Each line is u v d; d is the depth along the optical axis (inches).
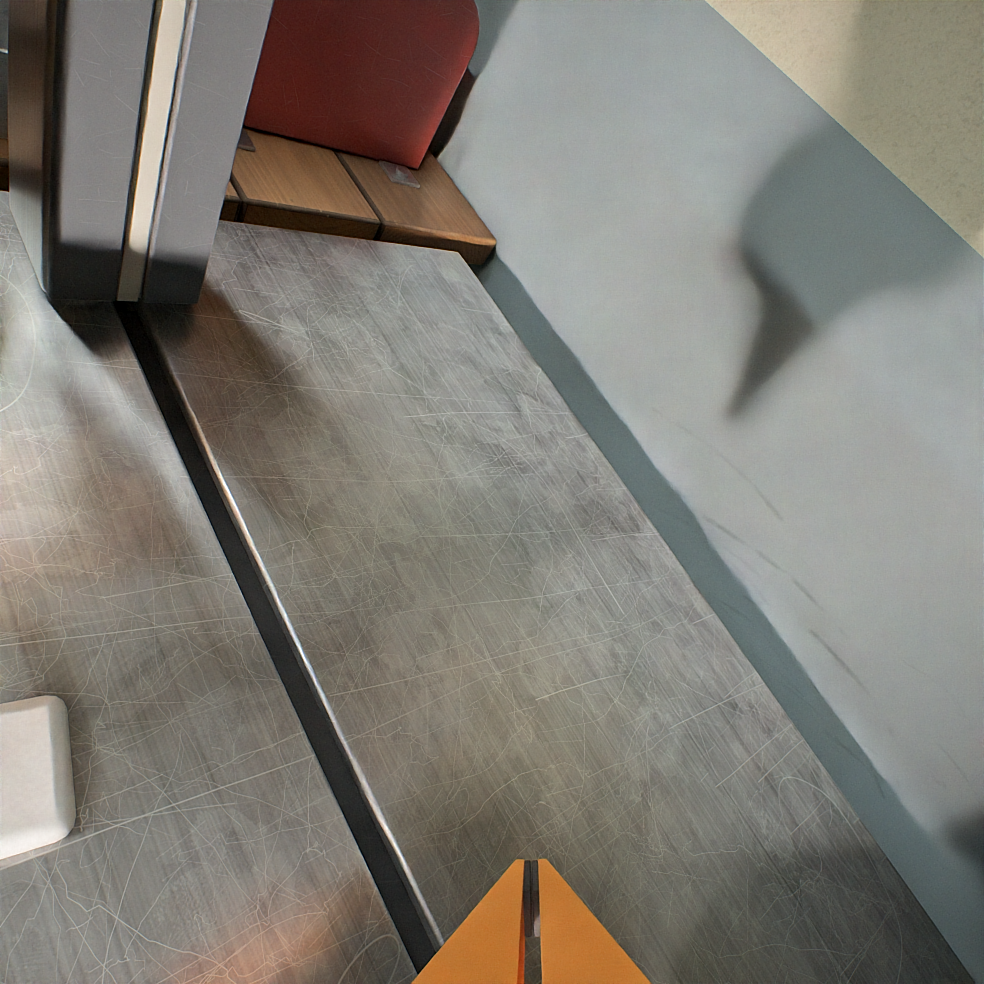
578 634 16.61
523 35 25.88
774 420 21.66
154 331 14.87
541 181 26.67
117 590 11.01
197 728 10.42
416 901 10.78
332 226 22.80
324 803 10.80
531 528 18.10
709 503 24.01
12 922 7.91
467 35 23.88
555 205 26.40
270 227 19.83
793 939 14.49
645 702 16.46
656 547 21.00
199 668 11.00
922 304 18.00
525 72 26.17
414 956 10.42
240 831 9.88
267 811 10.25
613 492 21.54
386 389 18.24
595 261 25.55
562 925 5.22
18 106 12.09
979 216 16.71
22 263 13.94
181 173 12.75
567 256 26.47
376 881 10.79
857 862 17.24
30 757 8.51
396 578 14.49
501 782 12.87
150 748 9.88
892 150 17.79
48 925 8.08
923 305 17.98
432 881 11.00
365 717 12.12
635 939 12.39
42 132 11.18
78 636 10.25
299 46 21.00
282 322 17.51
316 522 14.19
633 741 15.45
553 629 16.23
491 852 11.88
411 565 14.95
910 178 17.62
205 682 10.91
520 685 14.60
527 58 25.96
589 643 16.63
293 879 9.88
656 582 19.84
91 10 9.73
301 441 15.35
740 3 19.85
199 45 10.95
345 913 9.99
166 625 11.12
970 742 19.21
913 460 18.90
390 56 22.99
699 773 16.01
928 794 20.34
